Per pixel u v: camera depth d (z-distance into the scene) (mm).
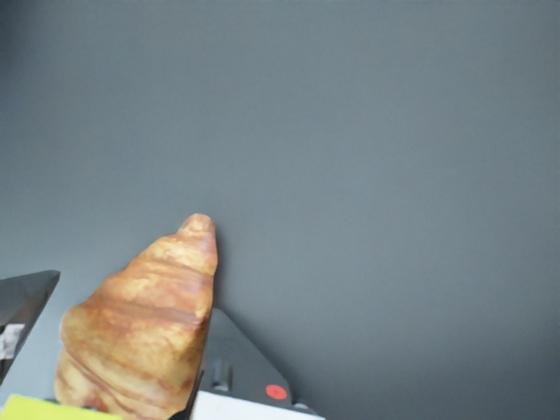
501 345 224
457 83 259
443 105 256
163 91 267
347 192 247
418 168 248
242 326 233
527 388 219
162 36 276
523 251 234
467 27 267
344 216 243
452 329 227
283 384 174
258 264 240
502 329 226
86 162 258
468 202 242
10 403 122
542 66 258
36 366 233
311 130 256
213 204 249
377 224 242
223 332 198
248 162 254
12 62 277
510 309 228
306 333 230
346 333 229
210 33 274
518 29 265
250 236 243
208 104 263
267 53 269
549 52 260
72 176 257
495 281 231
